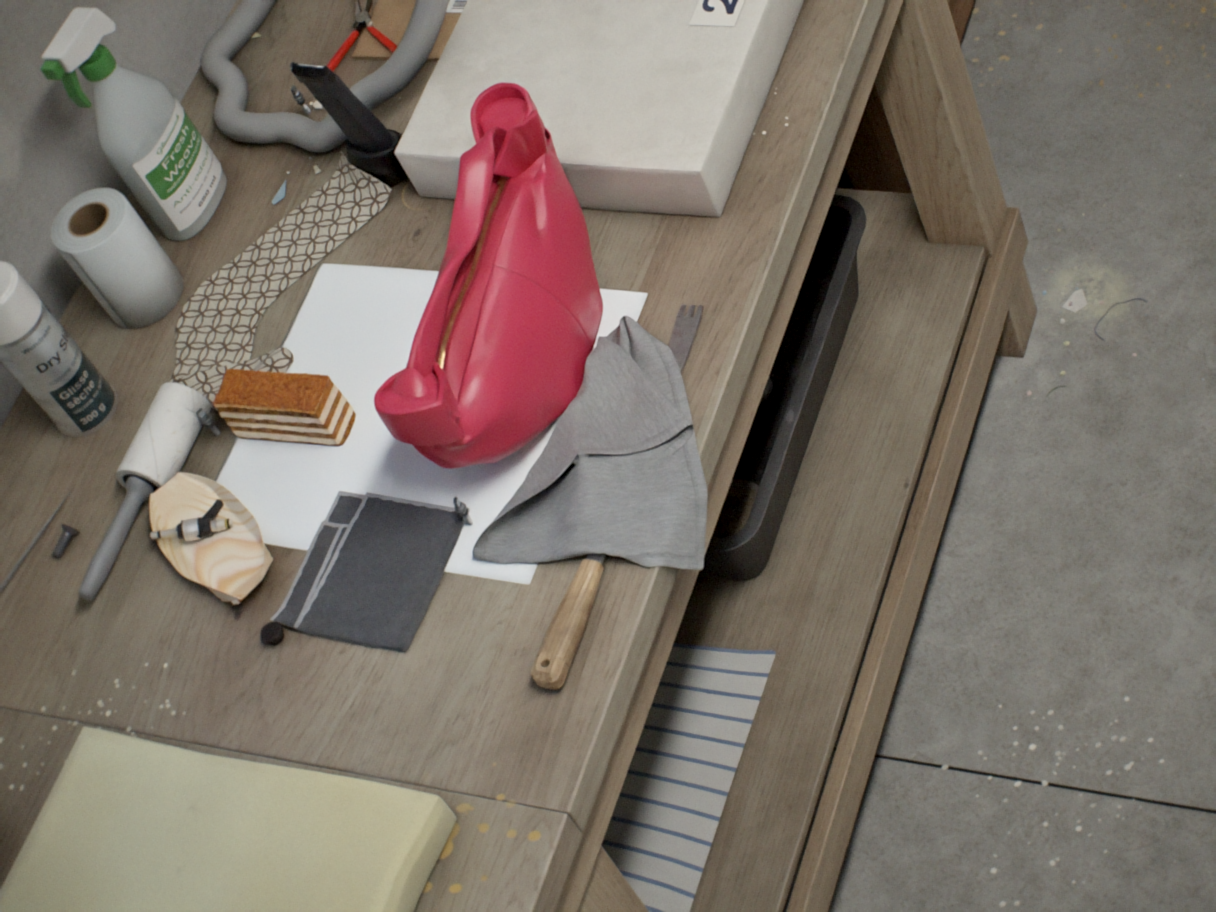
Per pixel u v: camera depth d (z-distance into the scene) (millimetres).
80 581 2233
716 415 2139
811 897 2544
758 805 2597
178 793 1999
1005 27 3514
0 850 2076
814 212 2380
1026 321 3141
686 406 2147
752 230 2252
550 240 2174
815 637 2703
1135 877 2678
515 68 2376
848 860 2791
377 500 2184
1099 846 2712
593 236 2307
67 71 2281
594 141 2283
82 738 2057
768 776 2615
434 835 1924
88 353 2412
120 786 2020
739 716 2664
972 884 2729
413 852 1904
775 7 2348
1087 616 2892
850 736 2636
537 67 2367
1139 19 3447
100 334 2423
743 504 2800
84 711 2140
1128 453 3014
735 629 2740
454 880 1928
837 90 2339
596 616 2042
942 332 2909
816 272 3005
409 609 2094
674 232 2280
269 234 2435
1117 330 3131
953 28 2767
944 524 3030
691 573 2181
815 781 2595
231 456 2271
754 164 2302
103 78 2327
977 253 2966
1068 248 3235
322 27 2609
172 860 1962
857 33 2375
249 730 2075
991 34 3513
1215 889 2643
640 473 2110
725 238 2256
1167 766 2746
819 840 2571
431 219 2384
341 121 2373
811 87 2342
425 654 2070
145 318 2401
